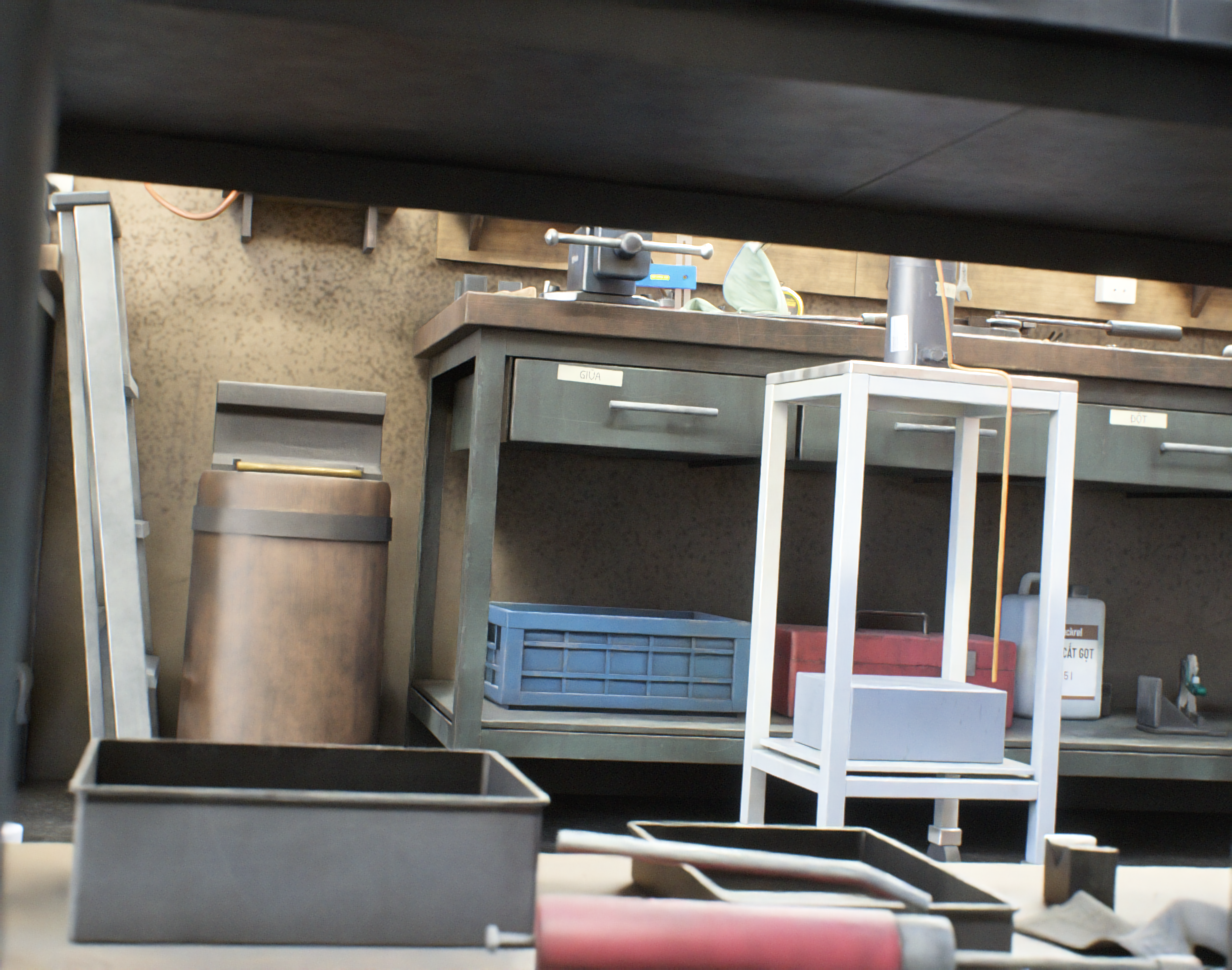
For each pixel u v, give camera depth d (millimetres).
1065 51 1080
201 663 3005
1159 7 1061
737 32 1037
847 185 1561
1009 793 2533
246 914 1191
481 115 1375
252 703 2959
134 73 1308
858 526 2474
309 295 3471
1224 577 3870
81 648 3367
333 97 1346
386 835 1212
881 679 2681
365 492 3044
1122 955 1328
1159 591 3837
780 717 3148
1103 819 3657
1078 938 1364
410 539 3502
